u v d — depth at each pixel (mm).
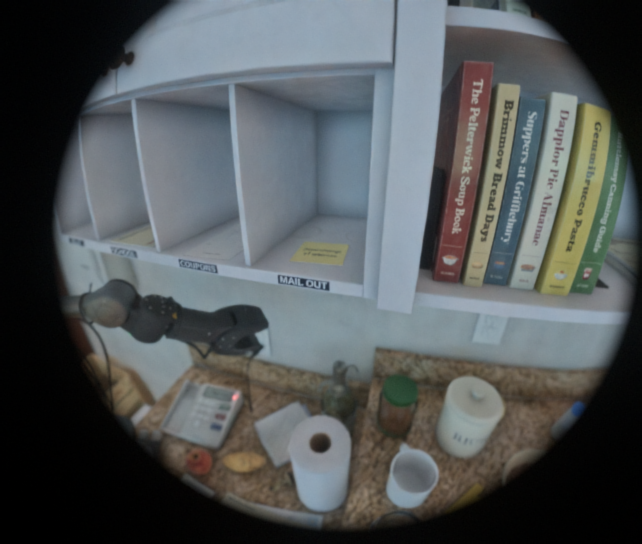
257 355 837
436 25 187
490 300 277
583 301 270
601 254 264
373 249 286
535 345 603
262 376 837
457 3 236
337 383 608
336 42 206
